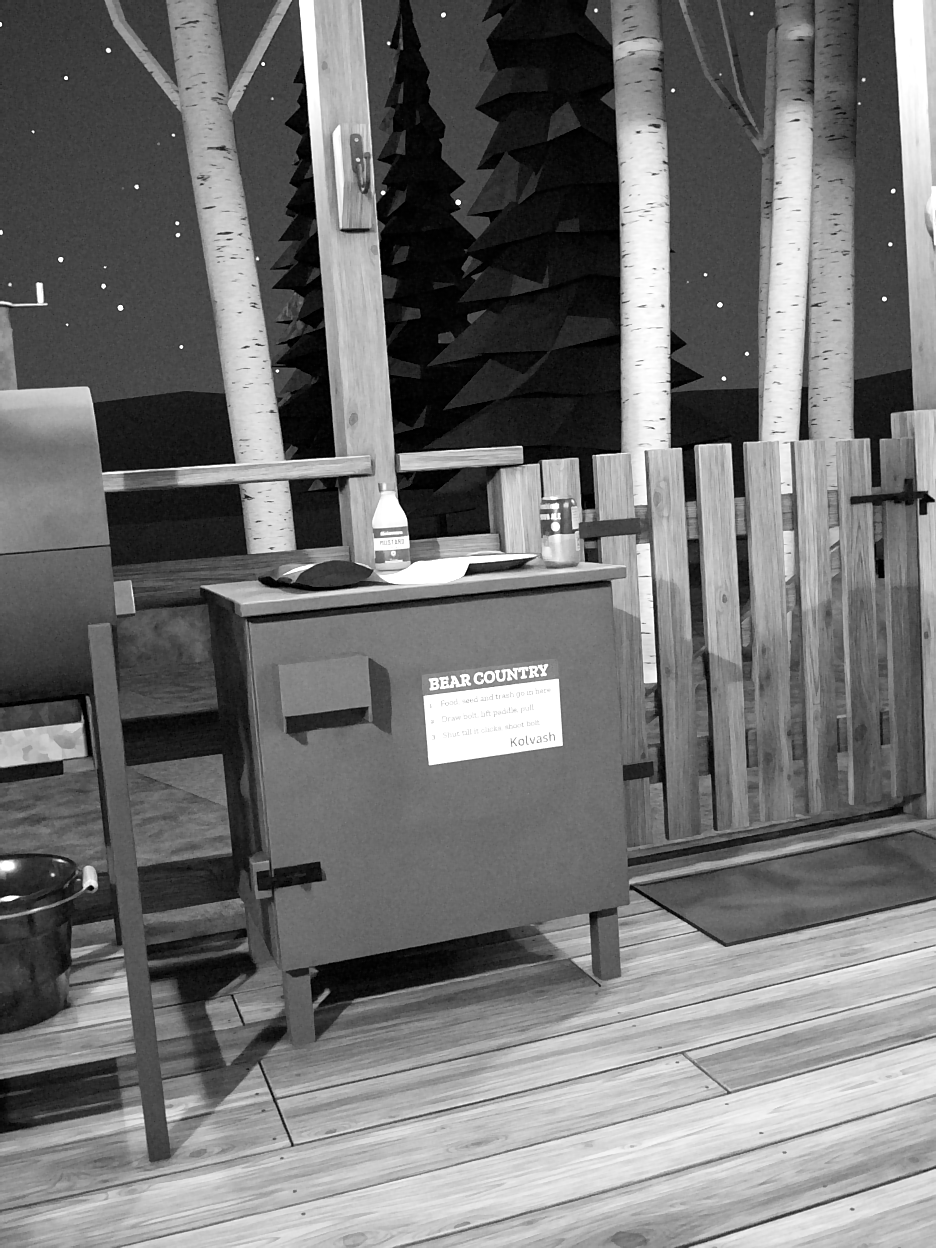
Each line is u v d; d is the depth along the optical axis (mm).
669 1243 1401
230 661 2115
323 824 1949
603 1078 1814
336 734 1944
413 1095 1803
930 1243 1358
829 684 2855
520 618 2032
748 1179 1519
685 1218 1448
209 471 2325
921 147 2850
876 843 2820
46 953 1711
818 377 6530
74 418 1615
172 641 7101
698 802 2763
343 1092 1827
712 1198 1484
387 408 2448
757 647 2782
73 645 1602
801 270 4960
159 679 6526
